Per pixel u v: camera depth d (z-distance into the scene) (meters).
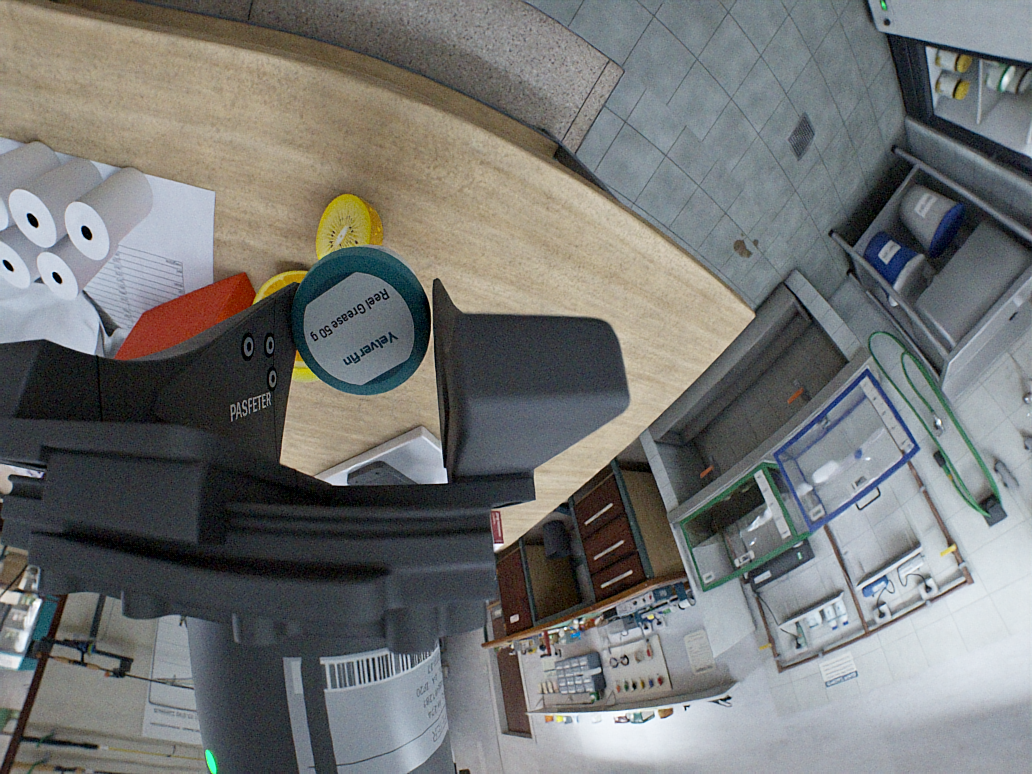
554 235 0.273
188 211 0.181
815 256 1.430
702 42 0.744
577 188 0.246
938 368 1.031
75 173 0.109
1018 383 0.650
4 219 0.080
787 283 1.513
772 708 1.375
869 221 1.282
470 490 0.080
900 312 1.251
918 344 1.145
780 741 1.230
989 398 0.771
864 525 1.282
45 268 0.112
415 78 0.626
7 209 0.079
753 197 1.166
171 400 0.055
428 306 0.134
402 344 0.133
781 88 0.833
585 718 2.665
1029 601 0.463
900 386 1.228
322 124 0.178
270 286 0.218
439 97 0.668
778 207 1.206
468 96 0.691
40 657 0.545
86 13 0.071
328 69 0.156
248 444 0.091
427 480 0.480
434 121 0.195
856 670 1.043
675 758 1.769
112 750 0.590
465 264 0.278
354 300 0.119
